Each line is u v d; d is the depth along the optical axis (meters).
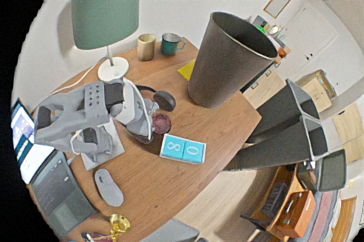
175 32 0.586
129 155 0.285
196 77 0.348
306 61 2.051
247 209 0.989
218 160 0.386
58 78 0.213
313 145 0.734
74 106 0.091
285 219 0.534
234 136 0.455
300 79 2.381
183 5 0.442
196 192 0.309
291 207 0.612
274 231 0.519
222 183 1.056
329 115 1.694
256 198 1.088
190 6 0.472
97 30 0.148
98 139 0.180
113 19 0.158
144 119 0.192
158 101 0.357
